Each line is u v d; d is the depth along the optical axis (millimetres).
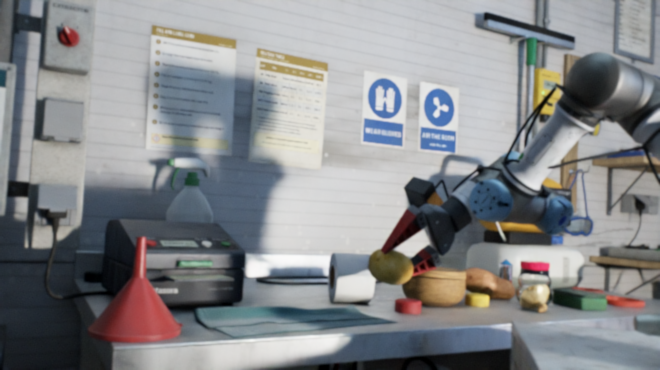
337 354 800
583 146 2057
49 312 1240
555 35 1919
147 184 1342
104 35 1304
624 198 2133
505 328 949
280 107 1502
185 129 1384
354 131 1609
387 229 1656
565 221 901
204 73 1408
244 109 1458
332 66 1580
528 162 804
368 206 1627
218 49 1426
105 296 1023
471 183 958
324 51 1569
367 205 1625
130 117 1327
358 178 1613
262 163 1478
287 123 1511
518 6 1918
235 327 808
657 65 2271
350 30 1609
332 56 1581
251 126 1463
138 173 1333
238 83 1452
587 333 777
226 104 1433
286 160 1507
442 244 959
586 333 777
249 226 1458
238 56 1453
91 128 1287
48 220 981
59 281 1251
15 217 1213
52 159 1028
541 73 1899
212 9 1423
